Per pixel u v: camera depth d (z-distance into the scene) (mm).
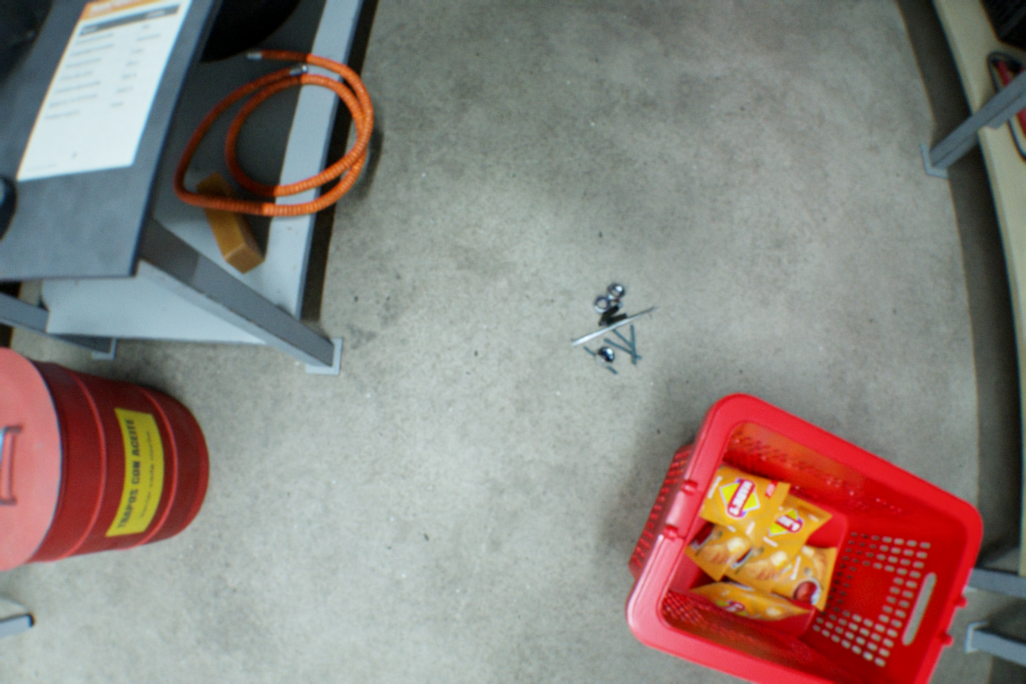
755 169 1048
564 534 942
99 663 902
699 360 986
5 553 542
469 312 1008
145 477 760
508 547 940
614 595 922
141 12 425
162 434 831
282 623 920
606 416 973
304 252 822
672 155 1054
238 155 854
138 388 870
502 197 1043
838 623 820
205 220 836
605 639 909
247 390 992
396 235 1035
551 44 1103
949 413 958
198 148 860
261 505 957
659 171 1048
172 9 423
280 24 891
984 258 1013
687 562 925
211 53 848
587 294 1009
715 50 1099
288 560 940
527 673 902
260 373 996
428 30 1116
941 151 1001
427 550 941
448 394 984
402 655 910
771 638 790
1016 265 803
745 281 1009
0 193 375
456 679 902
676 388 979
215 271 566
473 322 1004
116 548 774
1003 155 842
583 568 931
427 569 935
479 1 1128
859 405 966
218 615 923
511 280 1016
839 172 1047
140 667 903
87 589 929
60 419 588
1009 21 837
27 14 417
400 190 1050
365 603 926
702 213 1033
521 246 1026
